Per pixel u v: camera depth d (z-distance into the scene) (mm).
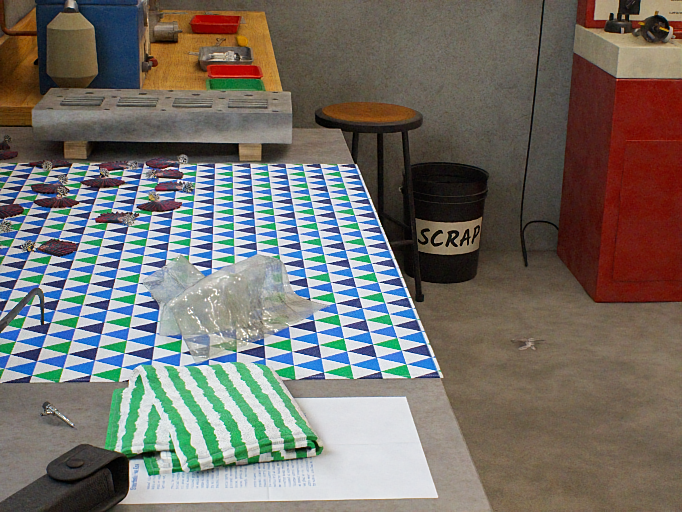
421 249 4316
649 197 4081
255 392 1224
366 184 4583
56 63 2639
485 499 1097
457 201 4230
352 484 1117
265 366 1282
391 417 1249
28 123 2656
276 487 1108
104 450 1072
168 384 1233
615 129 4002
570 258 4480
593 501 2914
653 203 4088
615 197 4075
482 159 4590
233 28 3681
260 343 1423
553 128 4576
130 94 2355
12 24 3169
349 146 4532
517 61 4486
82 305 1524
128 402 1219
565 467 3071
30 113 2650
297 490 1104
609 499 2925
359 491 1105
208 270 1660
